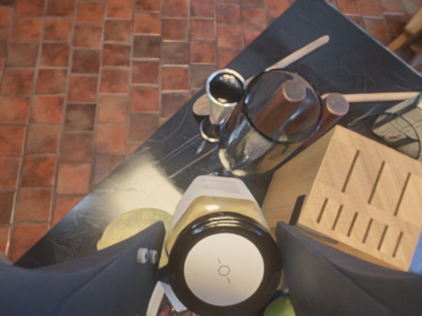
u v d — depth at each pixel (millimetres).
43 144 1203
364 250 218
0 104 1229
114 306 83
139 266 105
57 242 317
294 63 419
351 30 449
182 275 126
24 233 1102
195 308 130
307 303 98
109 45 1367
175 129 369
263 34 427
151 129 1277
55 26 1363
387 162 227
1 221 1103
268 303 325
